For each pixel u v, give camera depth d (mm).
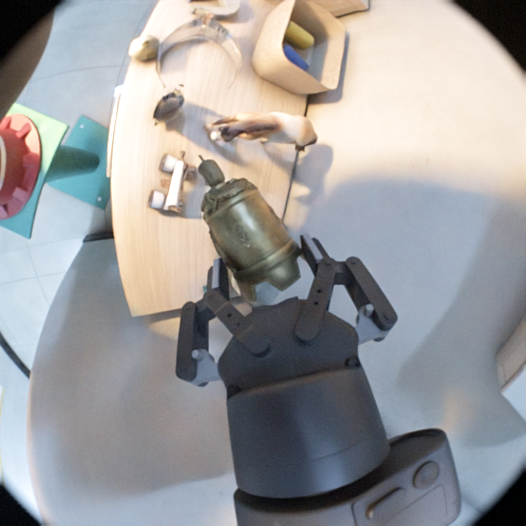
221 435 238
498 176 78
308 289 426
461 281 158
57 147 153
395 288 254
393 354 257
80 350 282
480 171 102
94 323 362
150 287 350
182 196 301
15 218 142
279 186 399
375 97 195
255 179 360
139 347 355
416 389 209
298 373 83
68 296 399
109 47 253
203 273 408
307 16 123
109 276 543
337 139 291
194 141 259
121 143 196
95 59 260
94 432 157
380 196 253
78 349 282
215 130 265
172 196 222
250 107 268
